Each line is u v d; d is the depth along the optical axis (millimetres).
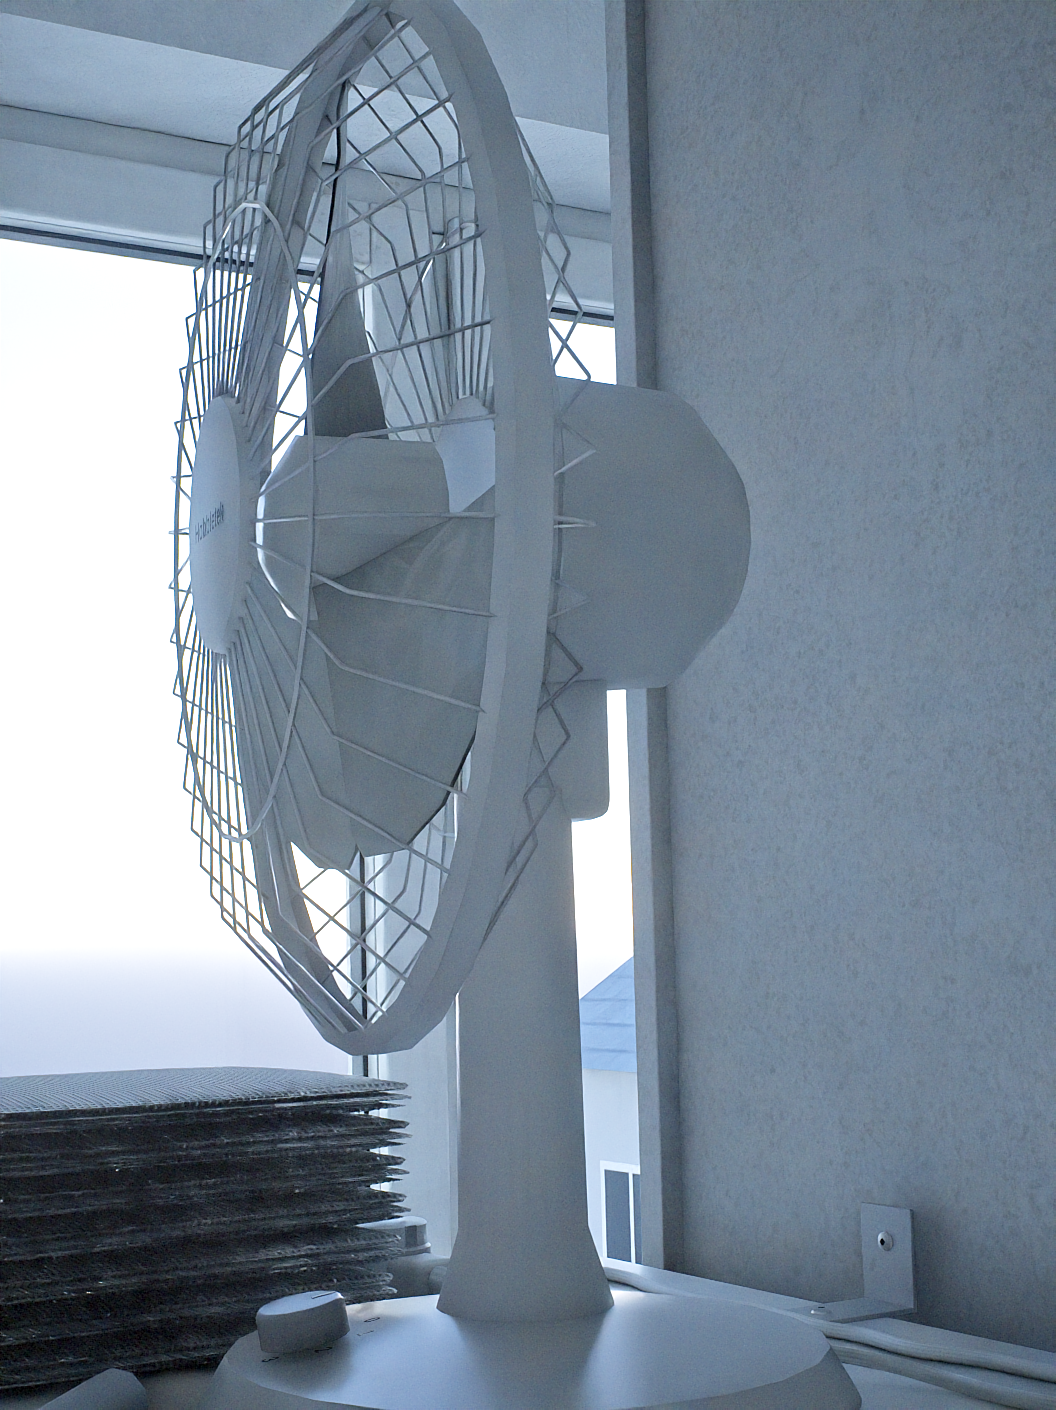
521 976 682
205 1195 780
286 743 617
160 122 1871
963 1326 855
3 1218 747
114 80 1776
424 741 601
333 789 758
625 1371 623
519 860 687
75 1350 762
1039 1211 822
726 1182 988
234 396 671
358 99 1830
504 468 544
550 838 691
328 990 752
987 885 851
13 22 1657
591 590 675
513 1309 665
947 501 878
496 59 1873
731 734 996
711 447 697
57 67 1746
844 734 928
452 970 600
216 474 677
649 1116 1021
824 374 947
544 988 684
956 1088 863
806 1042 943
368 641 646
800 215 964
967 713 864
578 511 669
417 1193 1896
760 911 973
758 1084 970
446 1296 682
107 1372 667
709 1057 1002
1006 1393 690
